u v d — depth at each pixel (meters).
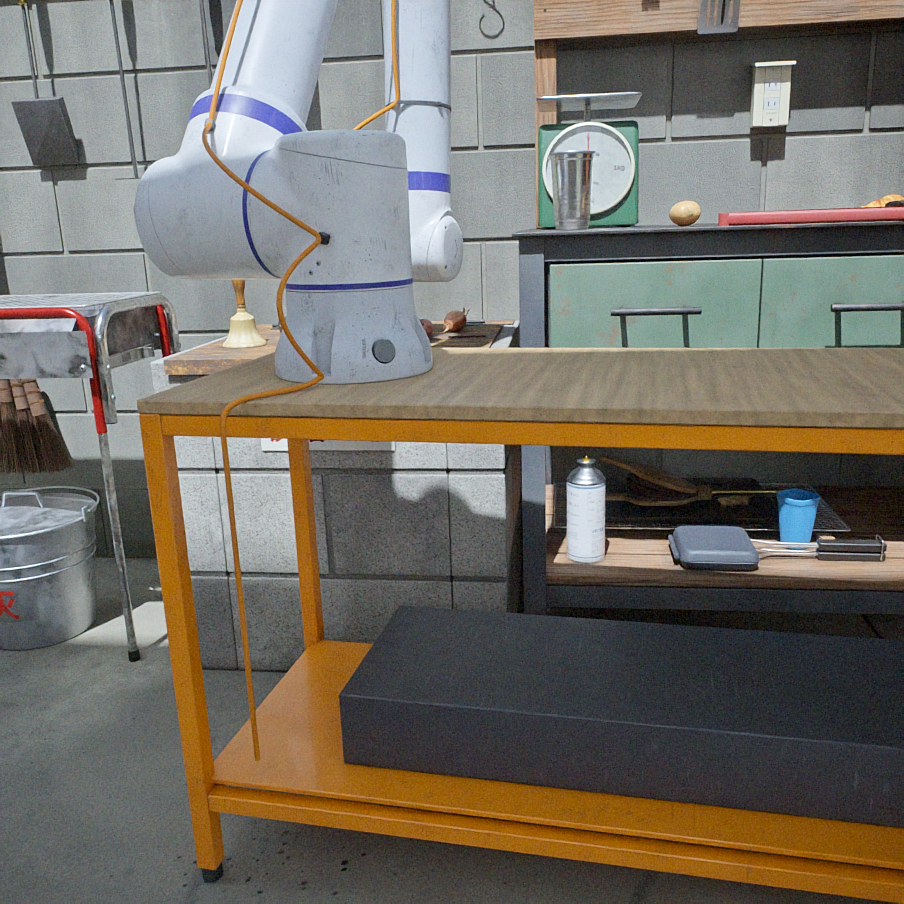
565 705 1.032
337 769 1.090
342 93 1.873
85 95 1.940
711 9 1.661
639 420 0.831
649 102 1.803
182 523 1.003
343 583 1.566
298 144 0.964
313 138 0.956
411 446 1.483
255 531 1.560
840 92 1.756
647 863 0.957
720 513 1.717
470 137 1.864
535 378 1.000
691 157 1.821
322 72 1.866
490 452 1.469
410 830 1.019
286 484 1.529
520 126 1.846
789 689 1.051
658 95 1.798
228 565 1.585
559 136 1.571
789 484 1.905
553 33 1.721
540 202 1.593
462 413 0.870
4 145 1.992
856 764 0.944
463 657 1.154
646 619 1.799
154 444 0.960
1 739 1.446
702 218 1.850
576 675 1.099
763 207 1.834
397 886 1.096
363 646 1.407
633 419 0.832
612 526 1.722
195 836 1.095
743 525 1.659
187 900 1.085
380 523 1.527
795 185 1.811
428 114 1.244
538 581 1.492
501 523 1.499
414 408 0.880
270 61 1.106
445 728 1.051
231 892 1.095
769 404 0.824
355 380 1.001
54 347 1.519
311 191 0.971
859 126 1.767
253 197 1.005
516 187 1.880
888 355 1.076
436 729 1.055
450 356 1.186
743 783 0.981
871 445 0.790
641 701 1.035
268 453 1.518
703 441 0.824
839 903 1.046
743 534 1.555
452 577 1.561
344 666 1.345
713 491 1.763
